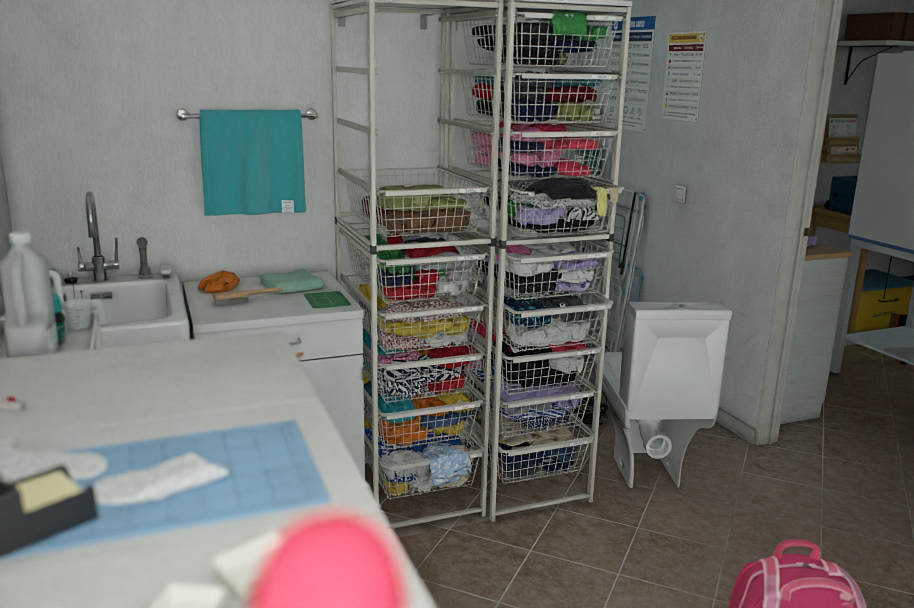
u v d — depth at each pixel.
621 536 2.990
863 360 4.840
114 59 2.757
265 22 2.896
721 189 3.798
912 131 3.969
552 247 3.023
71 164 2.799
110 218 2.893
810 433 3.861
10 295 1.786
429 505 3.171
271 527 1.143
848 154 5.348
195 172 2.953
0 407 1.500
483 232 2.870
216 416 1.490
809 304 3.798
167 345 1.847
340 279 3.168
